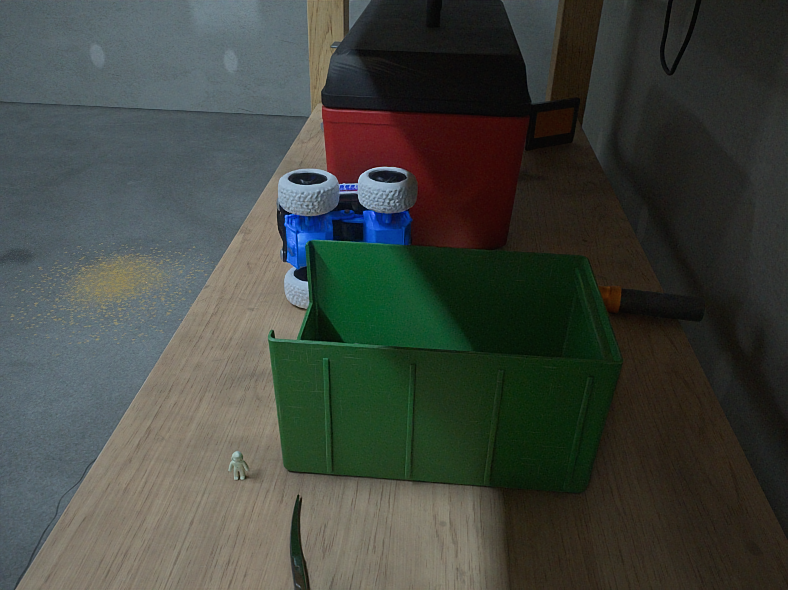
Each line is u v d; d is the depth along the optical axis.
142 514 0.486
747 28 0.785
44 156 1.761
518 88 0.733
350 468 0.515
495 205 0.802
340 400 0.480
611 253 0.848
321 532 0.477
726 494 0.517
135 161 1.748
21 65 2.095
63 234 1.391
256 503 0.497
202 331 0.681
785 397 0.652
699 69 0.926
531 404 0.468
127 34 2.023
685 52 0.985
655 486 0.521
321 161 1.092
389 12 0.941
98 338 1.088
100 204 1.520
